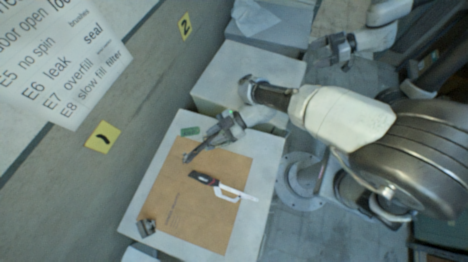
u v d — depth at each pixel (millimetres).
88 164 512
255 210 646
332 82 1975
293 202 1385
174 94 874
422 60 1760
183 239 600
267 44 1075
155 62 664
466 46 453
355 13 2565
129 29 505
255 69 951
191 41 866
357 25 2437
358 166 198
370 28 465
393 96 624
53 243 468
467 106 143
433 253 1082
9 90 297
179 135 772
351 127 198
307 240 1309
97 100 475
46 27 319
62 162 433
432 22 1536
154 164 720
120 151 629
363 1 2713
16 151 335
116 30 467
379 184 196
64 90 386
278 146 755
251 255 583
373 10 431
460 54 467
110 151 582
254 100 415
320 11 2574
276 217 1381
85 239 581
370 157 175
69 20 352
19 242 383
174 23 695
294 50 1054
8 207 346
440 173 137
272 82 912
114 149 597
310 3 1217
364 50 511
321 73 2033
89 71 428
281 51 1090
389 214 411
